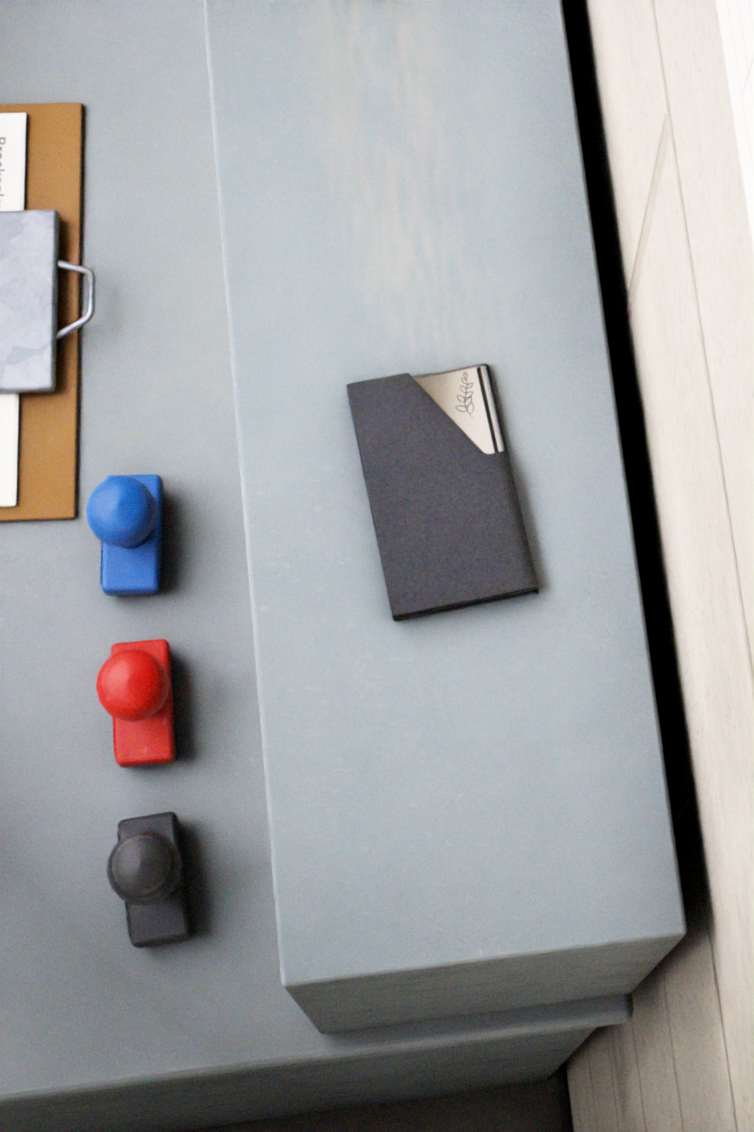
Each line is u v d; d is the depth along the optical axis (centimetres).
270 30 98.4
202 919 112.9
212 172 125.7
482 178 97.0
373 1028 111.9
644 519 99.3
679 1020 105.0
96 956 112.0
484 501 91.5
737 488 73.1
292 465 92.3
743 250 67.6
